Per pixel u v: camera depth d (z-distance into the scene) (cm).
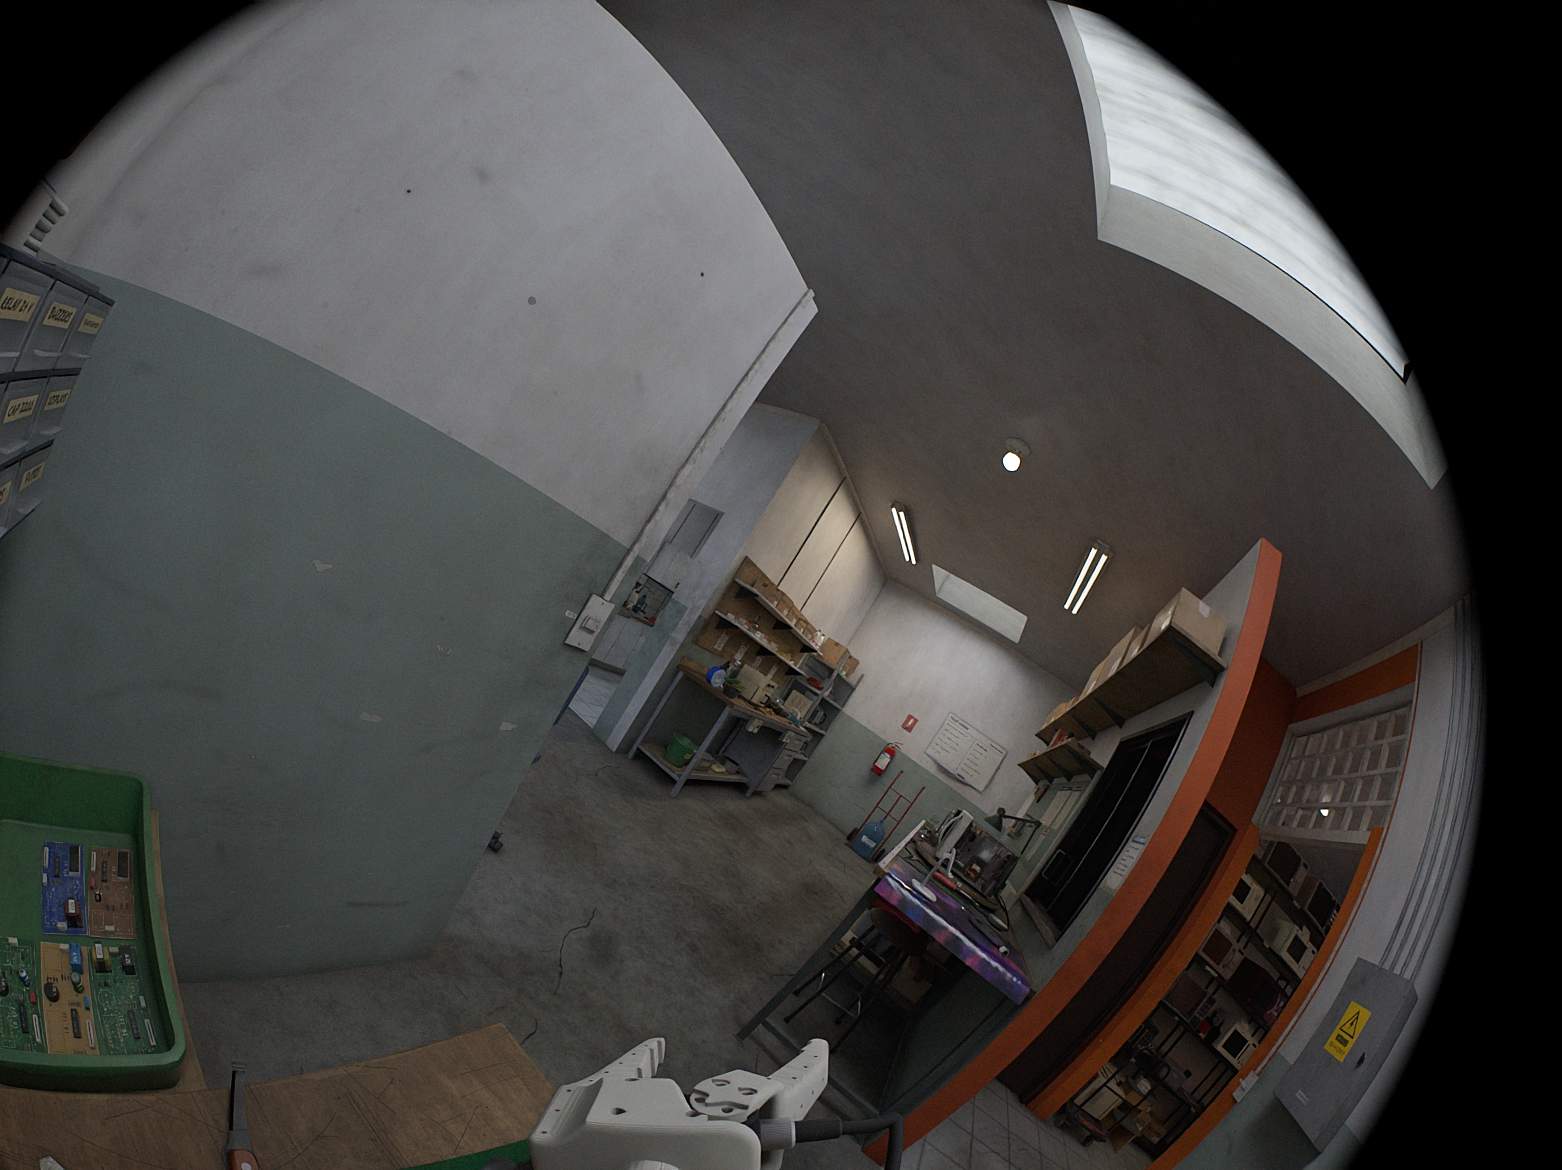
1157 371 99.9
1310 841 94.2
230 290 29.4
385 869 103.4
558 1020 140.0
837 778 644.1
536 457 77.4
